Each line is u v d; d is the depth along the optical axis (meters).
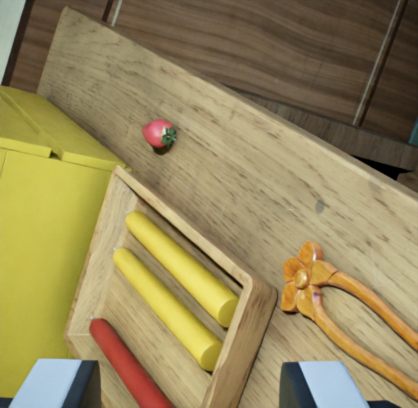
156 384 0.619
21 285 0.740
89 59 0.903
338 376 0.087
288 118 1.132
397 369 0.429
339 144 1.186
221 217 0.608
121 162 0.752
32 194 0.717
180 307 0.593
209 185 0.631
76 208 0.740
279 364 0.516
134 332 0.675
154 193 0.659
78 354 0.710
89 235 0.754
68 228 0.743
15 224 0.719
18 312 0.748
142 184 0.672
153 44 1.169
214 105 0.646
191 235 0.579
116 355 0.656
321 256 0.498
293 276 0.511
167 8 1.158
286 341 0.515
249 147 0.592
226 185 0.610
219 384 0.522
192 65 1.207
